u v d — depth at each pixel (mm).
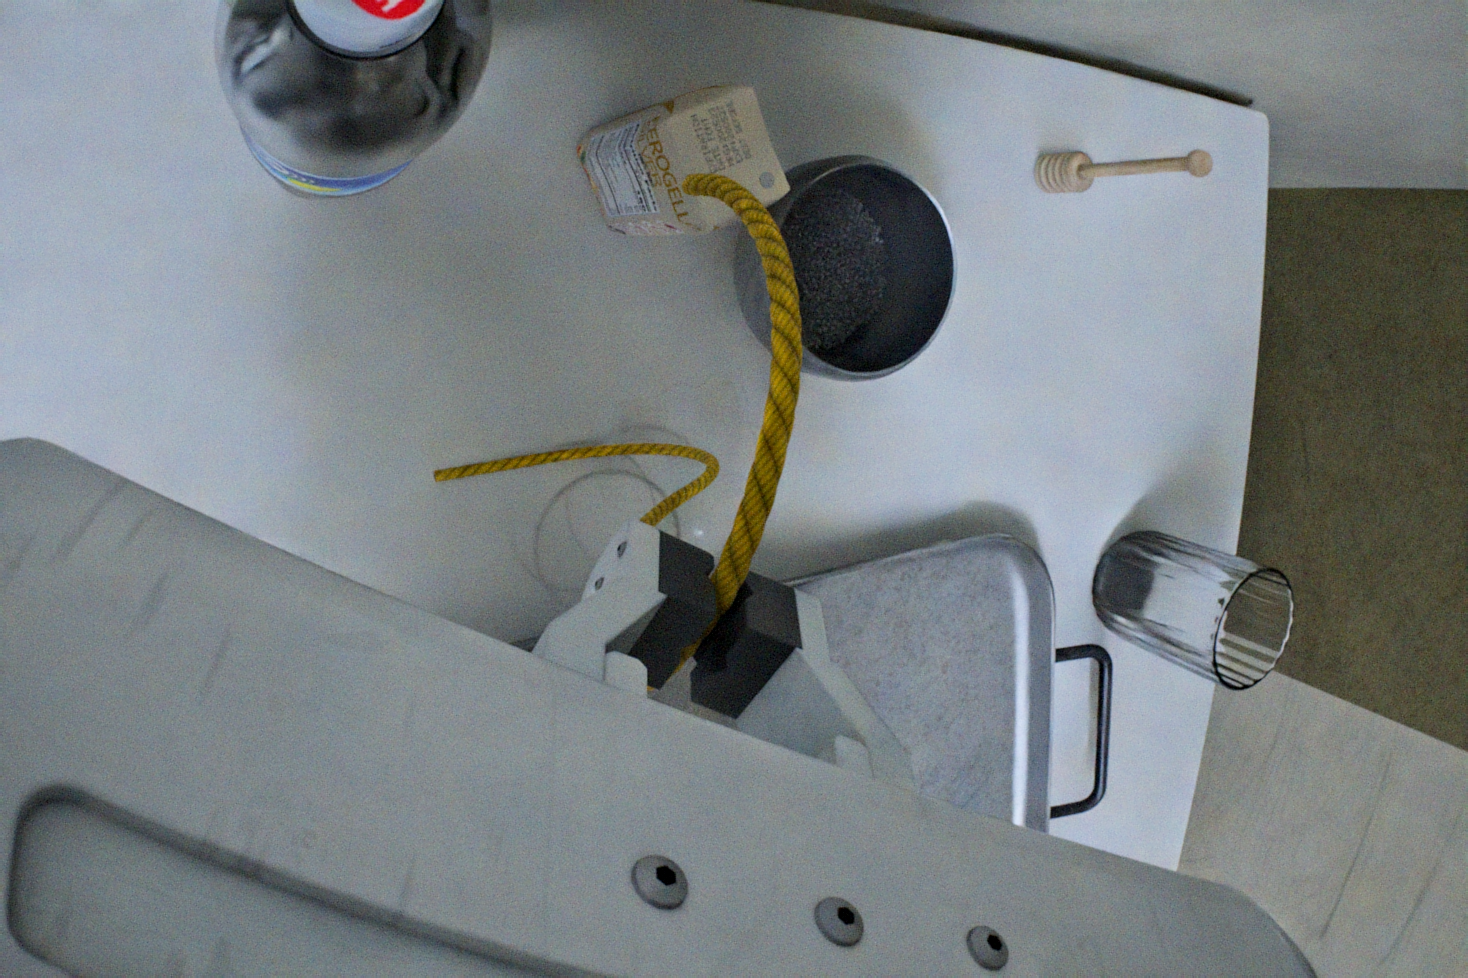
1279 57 473
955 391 506
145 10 332
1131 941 125
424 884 83
